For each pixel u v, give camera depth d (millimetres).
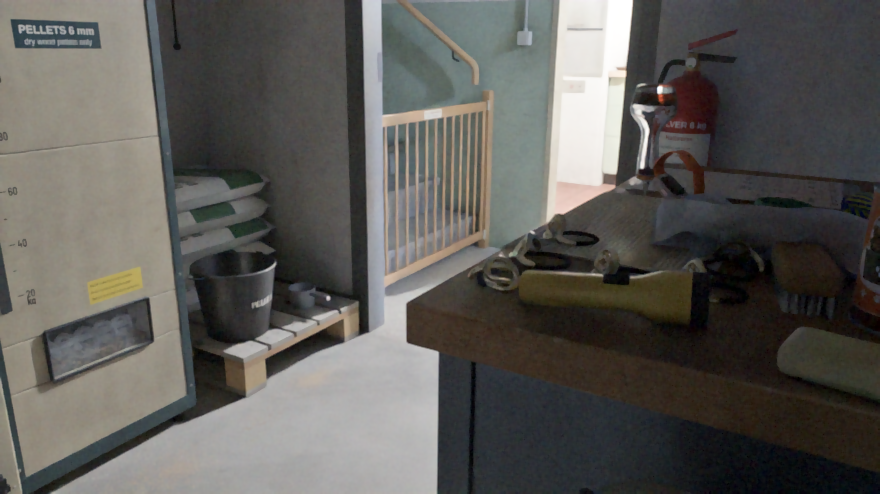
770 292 623
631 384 499
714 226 674
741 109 1807
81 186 1649
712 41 1705
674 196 940
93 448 1790
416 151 3075
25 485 1649
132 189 1767
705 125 1723
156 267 1869
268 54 2608
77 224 1656
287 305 2578
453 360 597
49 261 1612
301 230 2745
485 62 3580
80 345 1740
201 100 2832
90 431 1777
